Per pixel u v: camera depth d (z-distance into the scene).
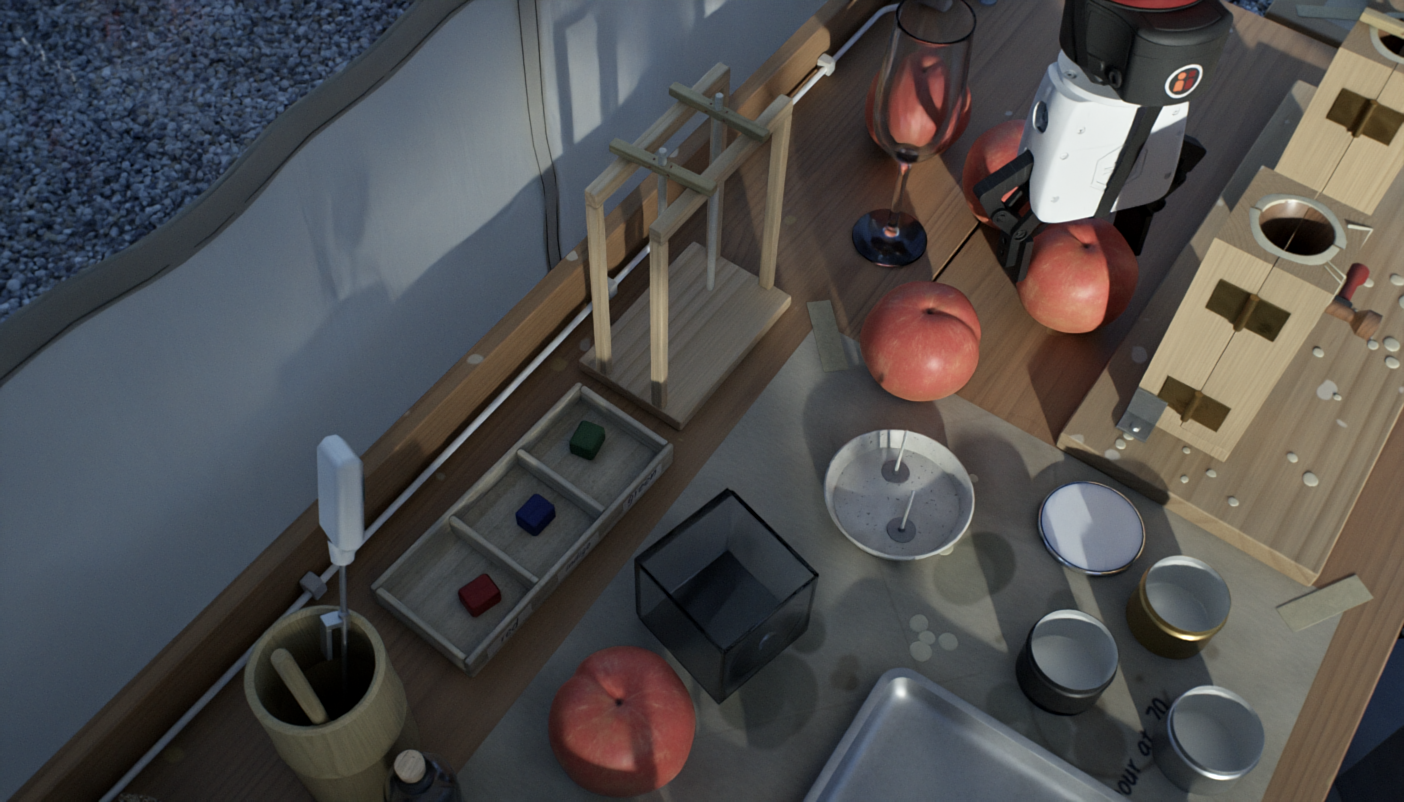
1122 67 0.791
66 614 0.831
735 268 1.000
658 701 0.743
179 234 0.727
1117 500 0.901
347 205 0.866
